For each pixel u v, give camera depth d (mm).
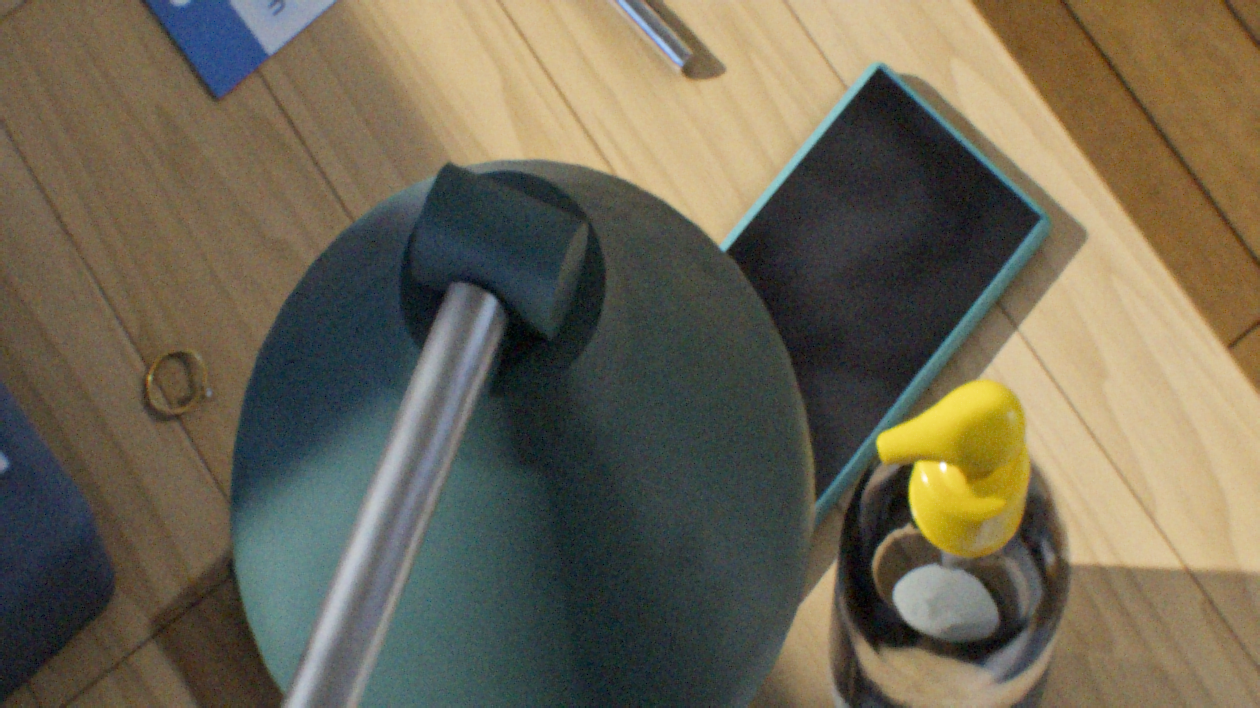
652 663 627
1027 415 942
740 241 953
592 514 607
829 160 962
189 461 941
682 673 631
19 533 873
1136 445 938
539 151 976
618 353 600
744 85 983
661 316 621
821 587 924
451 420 563
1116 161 1758
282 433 640
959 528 786
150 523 934
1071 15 1792
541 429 591
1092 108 1770
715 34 989
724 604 634
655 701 630
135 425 945
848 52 986
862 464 930
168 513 935
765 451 643
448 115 981
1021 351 950
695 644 631
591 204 639
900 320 943
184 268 963
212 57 988
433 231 572
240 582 659
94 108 983
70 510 876
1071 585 923
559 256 568
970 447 764
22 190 973
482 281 571
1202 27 1787
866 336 941
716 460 628
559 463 600
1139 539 928
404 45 989
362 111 981
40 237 967
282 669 647
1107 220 965
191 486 938
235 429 944
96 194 972
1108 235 963
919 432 764
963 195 957
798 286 947
